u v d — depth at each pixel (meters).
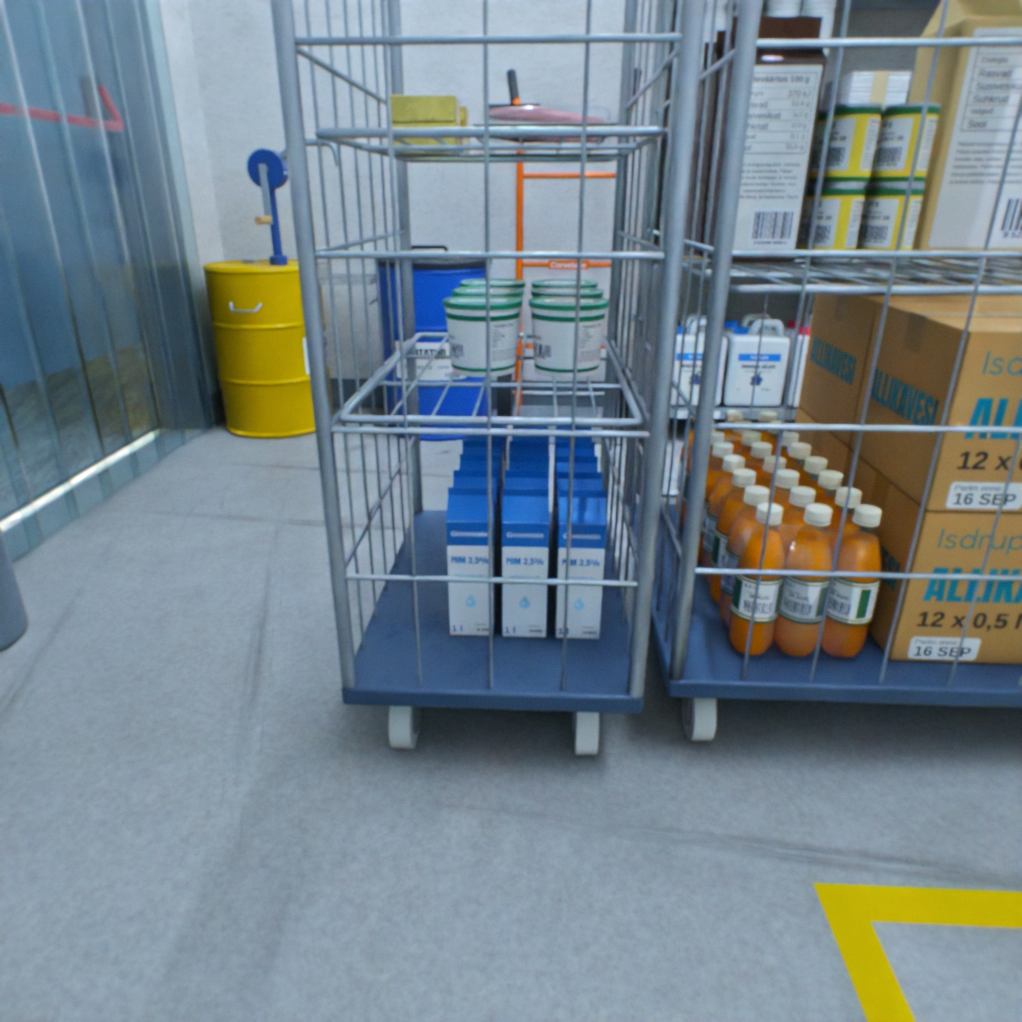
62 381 2.135
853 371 1.219
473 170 2.636
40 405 2.043
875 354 0.851
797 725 1.192
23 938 0.850
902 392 1.050
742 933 0.855
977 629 1.046
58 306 2.112
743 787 1.067
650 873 0.931
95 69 2.264
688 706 1.132
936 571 1.014
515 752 1.134
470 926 0.864
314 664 1.349
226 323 2.472
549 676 1.041
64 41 2.116
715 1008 0.776
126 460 2.397
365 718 1.209
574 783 1.074
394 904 0.891
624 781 1.078
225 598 1.571
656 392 0.834
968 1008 0.776
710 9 2.092
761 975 0.809
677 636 1.004
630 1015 0.770
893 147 1.096
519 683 1.026
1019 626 1.041
